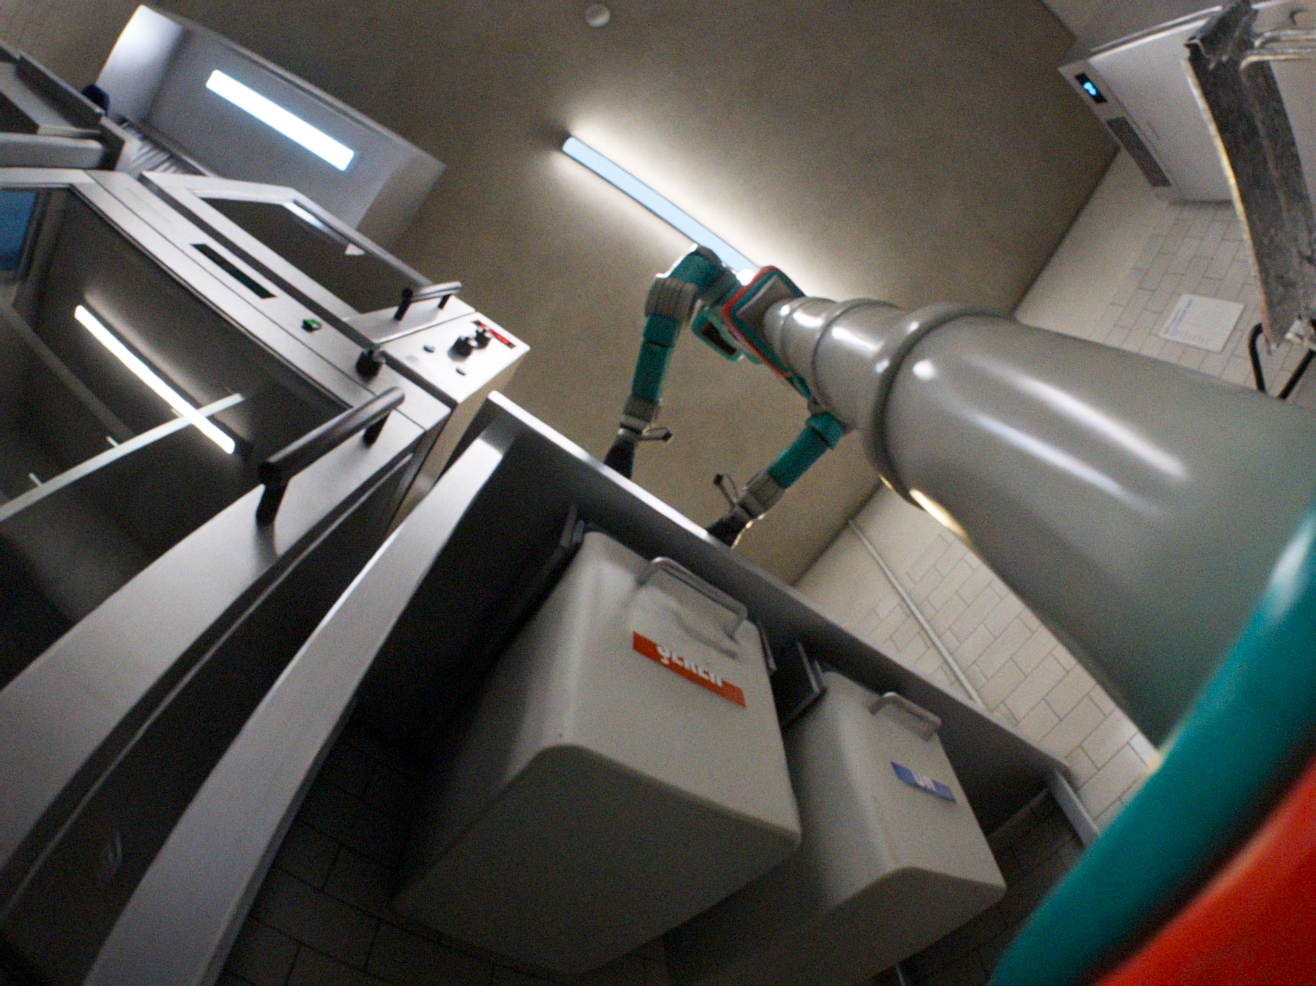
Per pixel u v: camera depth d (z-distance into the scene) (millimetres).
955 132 2163
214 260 613
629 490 810
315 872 641
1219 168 1233
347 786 815
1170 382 175
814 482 2693
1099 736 1083
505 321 2408
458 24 1956
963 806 693
